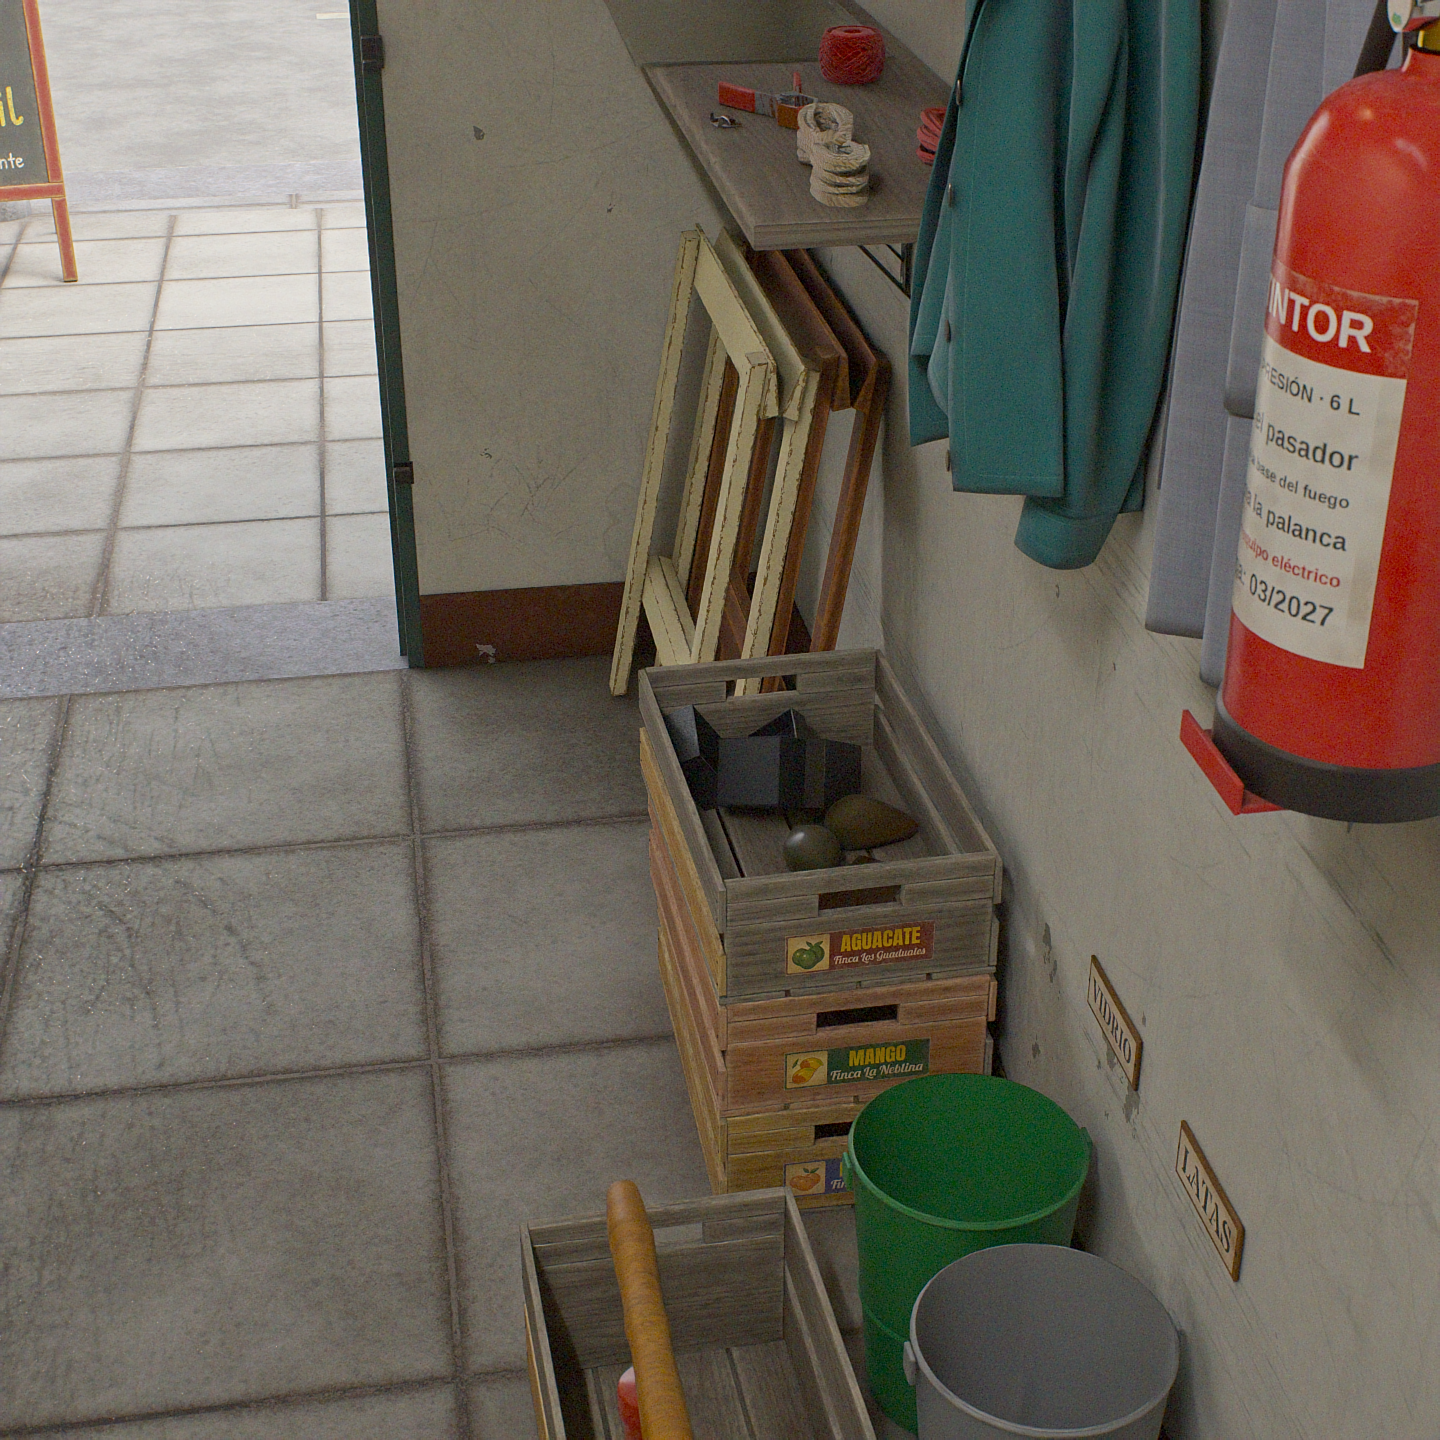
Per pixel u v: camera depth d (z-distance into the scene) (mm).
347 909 3110
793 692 2822
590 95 3359
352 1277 2460
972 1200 2335
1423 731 1233
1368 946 1552
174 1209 2560
